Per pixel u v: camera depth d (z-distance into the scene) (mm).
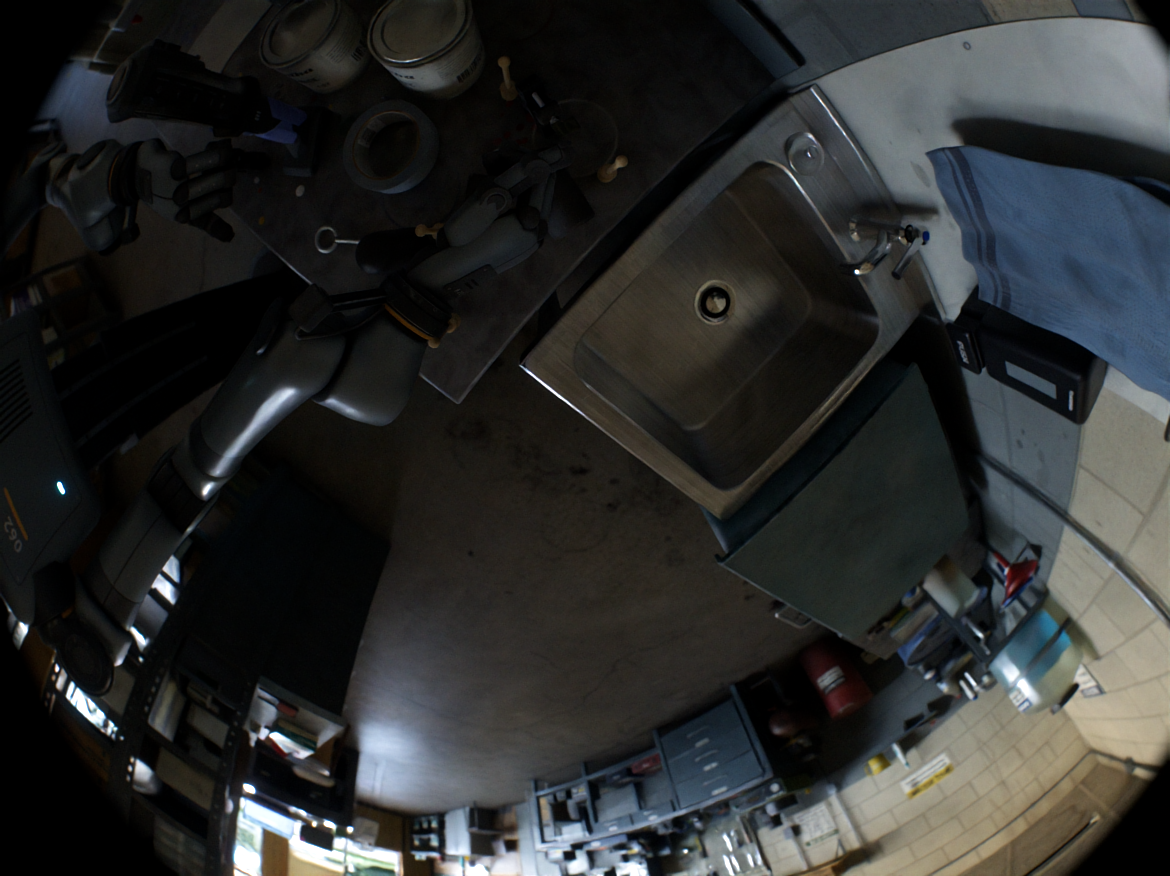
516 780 3128
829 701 2254
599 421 589
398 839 3395
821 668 2480
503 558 1746
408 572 1694
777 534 687
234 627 740
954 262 452
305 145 323
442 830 3879
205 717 625
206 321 570
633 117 426
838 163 492
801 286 781
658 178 463
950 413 833
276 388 218
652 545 1868
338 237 409
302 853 1829
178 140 259
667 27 377
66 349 482
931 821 1110
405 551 1643
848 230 538
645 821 2120
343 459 1420
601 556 1839
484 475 1564
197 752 578
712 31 385
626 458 1649
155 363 407
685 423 856
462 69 320
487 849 3104
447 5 241
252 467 1242
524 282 486
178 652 561
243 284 712
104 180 94
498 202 248
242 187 341
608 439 1600
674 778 2342
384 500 1525
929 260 506
